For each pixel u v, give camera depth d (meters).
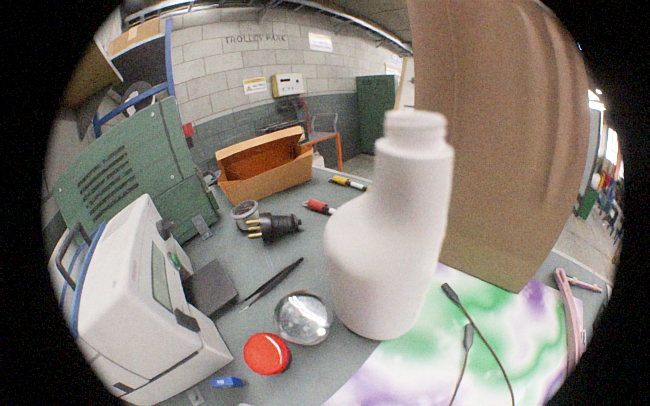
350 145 2.952
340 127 2.621
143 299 0.057
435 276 0.199
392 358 0.126
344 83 2.345
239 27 0.987
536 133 0.076
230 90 1.287
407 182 0.065
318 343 0.151
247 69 1.306
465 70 0.097
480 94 0.100
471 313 0.141
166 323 0.067
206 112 1.206
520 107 0.078
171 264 0.146
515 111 0.084
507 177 0.115
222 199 0.442
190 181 0.267
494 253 0.150
